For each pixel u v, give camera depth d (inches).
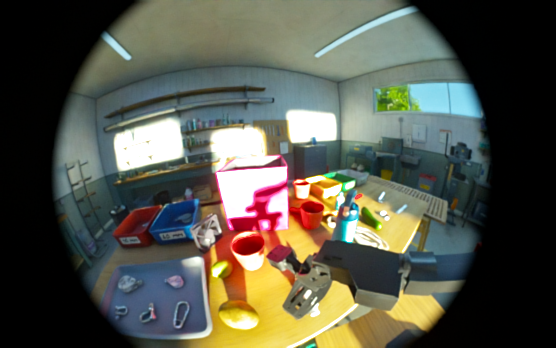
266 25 44.80
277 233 20.96
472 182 25.16
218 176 18.92
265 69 97.36
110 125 53.98
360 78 99.33
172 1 14.96
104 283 5.71
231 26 42.20
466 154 25.58
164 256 14.76
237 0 25.41
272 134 115.37
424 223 21.41
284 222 21.36
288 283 12.17
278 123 114.73
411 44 29.86
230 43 57.29
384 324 6.18
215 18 33.75
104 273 7.10
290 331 6.88
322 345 6.55
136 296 6.98
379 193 29.21
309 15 35.96
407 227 15.57
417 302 6.15
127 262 11.24
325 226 21.23
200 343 4.97
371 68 78.75
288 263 8.73
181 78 74.81
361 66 80.16
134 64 40.10
